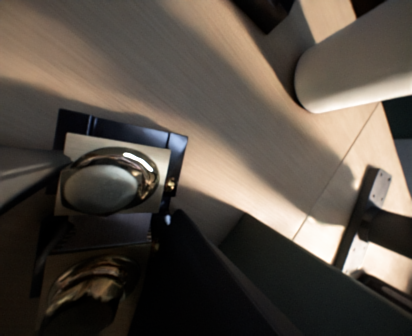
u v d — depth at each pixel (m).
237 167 0.106
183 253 0.054
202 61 0.084
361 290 0.053
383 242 0.180
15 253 0.062
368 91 0.086
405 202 0.319
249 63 0.097
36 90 0.058
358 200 0.204
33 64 0.056
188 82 0.082
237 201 0.111
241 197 0.113
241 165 0.108
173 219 0.073
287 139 0.125
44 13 0.056
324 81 0.095
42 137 0.060
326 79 0.094
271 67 0.106
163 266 0.055
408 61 0.067
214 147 0.096
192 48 0.081
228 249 0.101
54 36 0.058
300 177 0.141
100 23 0.063
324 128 0.146
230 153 0.102
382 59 0.072
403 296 0.217
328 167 0.160
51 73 0.059
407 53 0.066
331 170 0.164
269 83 0.107
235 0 0.085
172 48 0.076
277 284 0.070
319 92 0.102
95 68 0.064
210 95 0.089
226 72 0.091
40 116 0.059
